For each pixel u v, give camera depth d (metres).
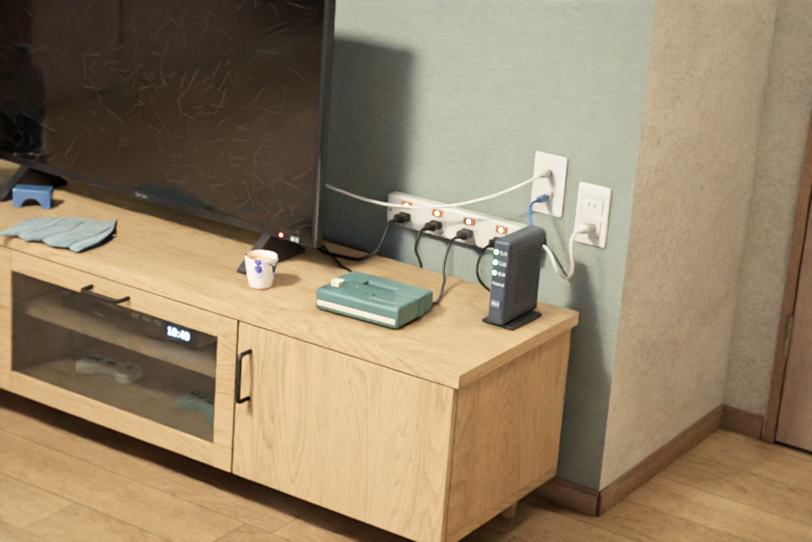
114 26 3.726
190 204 3.726
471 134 3.630
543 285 3.620
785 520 3.726
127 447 3.832
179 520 3.536
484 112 3.601
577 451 3.669
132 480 3.686
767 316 4.030
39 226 3.733
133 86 3.736
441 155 3.681
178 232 3.811
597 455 3.645
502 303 3.380
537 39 3.496
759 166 3.956
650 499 3.774
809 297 3.955
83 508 3.555
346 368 3.312
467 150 3.644
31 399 4.032
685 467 3.936
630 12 3.374
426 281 3.629
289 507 3.622
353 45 3.737
